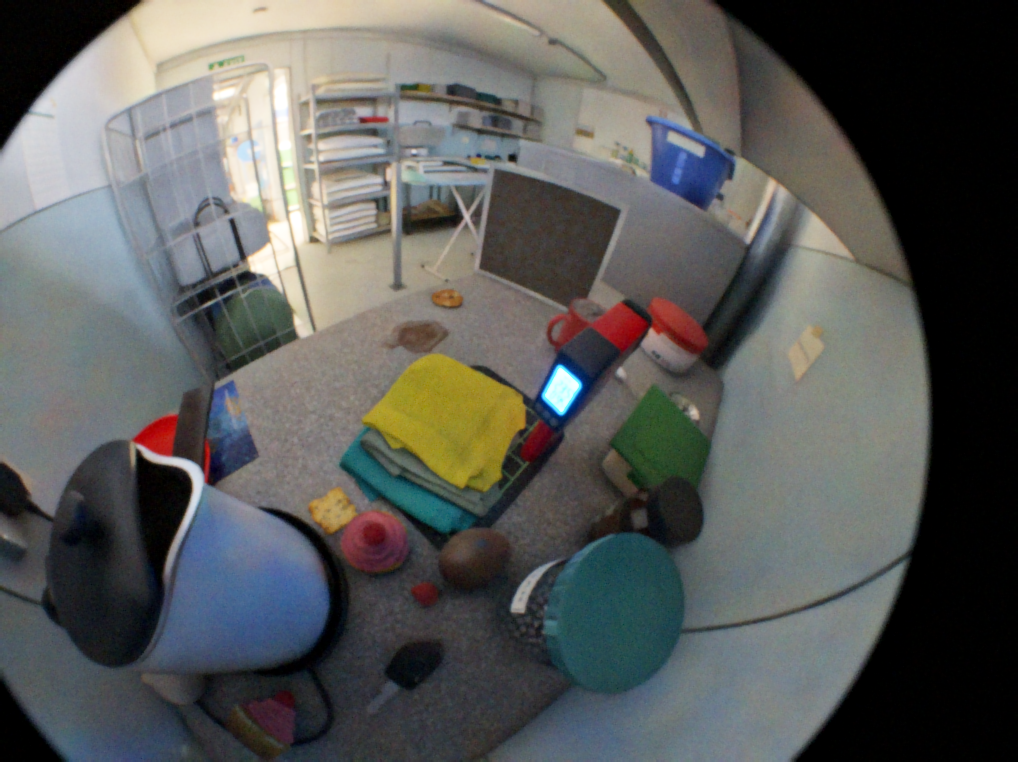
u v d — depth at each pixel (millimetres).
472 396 361
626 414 398
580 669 99
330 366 422
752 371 337
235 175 3219
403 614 240
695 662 94
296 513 292
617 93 1534
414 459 317
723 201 1505
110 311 388
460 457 313
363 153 2000
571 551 279
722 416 392
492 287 582
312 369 417
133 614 50
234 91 2221
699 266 452
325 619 204
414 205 3235
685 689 79
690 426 308
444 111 2270
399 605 245
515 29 845
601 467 343
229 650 94
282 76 1256
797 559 65
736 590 112
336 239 2568
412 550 279
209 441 334
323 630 200
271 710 141
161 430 328
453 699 188
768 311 351
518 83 2170
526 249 509
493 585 260
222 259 830
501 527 297
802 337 167
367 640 222
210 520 104
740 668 52
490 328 493
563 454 353
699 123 110
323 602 202
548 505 312
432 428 329
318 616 189
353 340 458
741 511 176
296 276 2338
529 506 311
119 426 348
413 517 298
